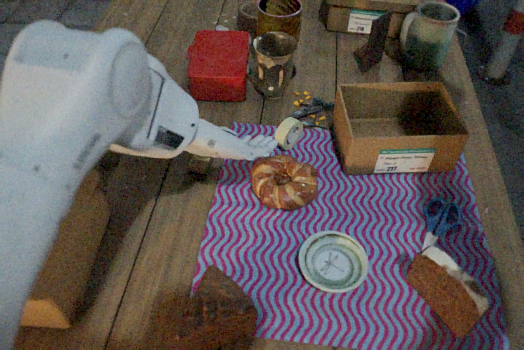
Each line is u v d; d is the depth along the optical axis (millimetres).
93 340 572
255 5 1075
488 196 745
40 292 517
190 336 517
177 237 679
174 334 513
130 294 616
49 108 349
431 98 828
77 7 2666
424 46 936
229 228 690
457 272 547
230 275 637
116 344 570
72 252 557
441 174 774
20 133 342
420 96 823
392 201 732
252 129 840
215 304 536
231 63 877
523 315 605
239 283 629
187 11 1123
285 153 800
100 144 382
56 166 347
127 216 703
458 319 569
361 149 719
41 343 567
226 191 739
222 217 704
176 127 498
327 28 1070
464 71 978
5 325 309
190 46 913
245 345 573
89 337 575
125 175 759
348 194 739
